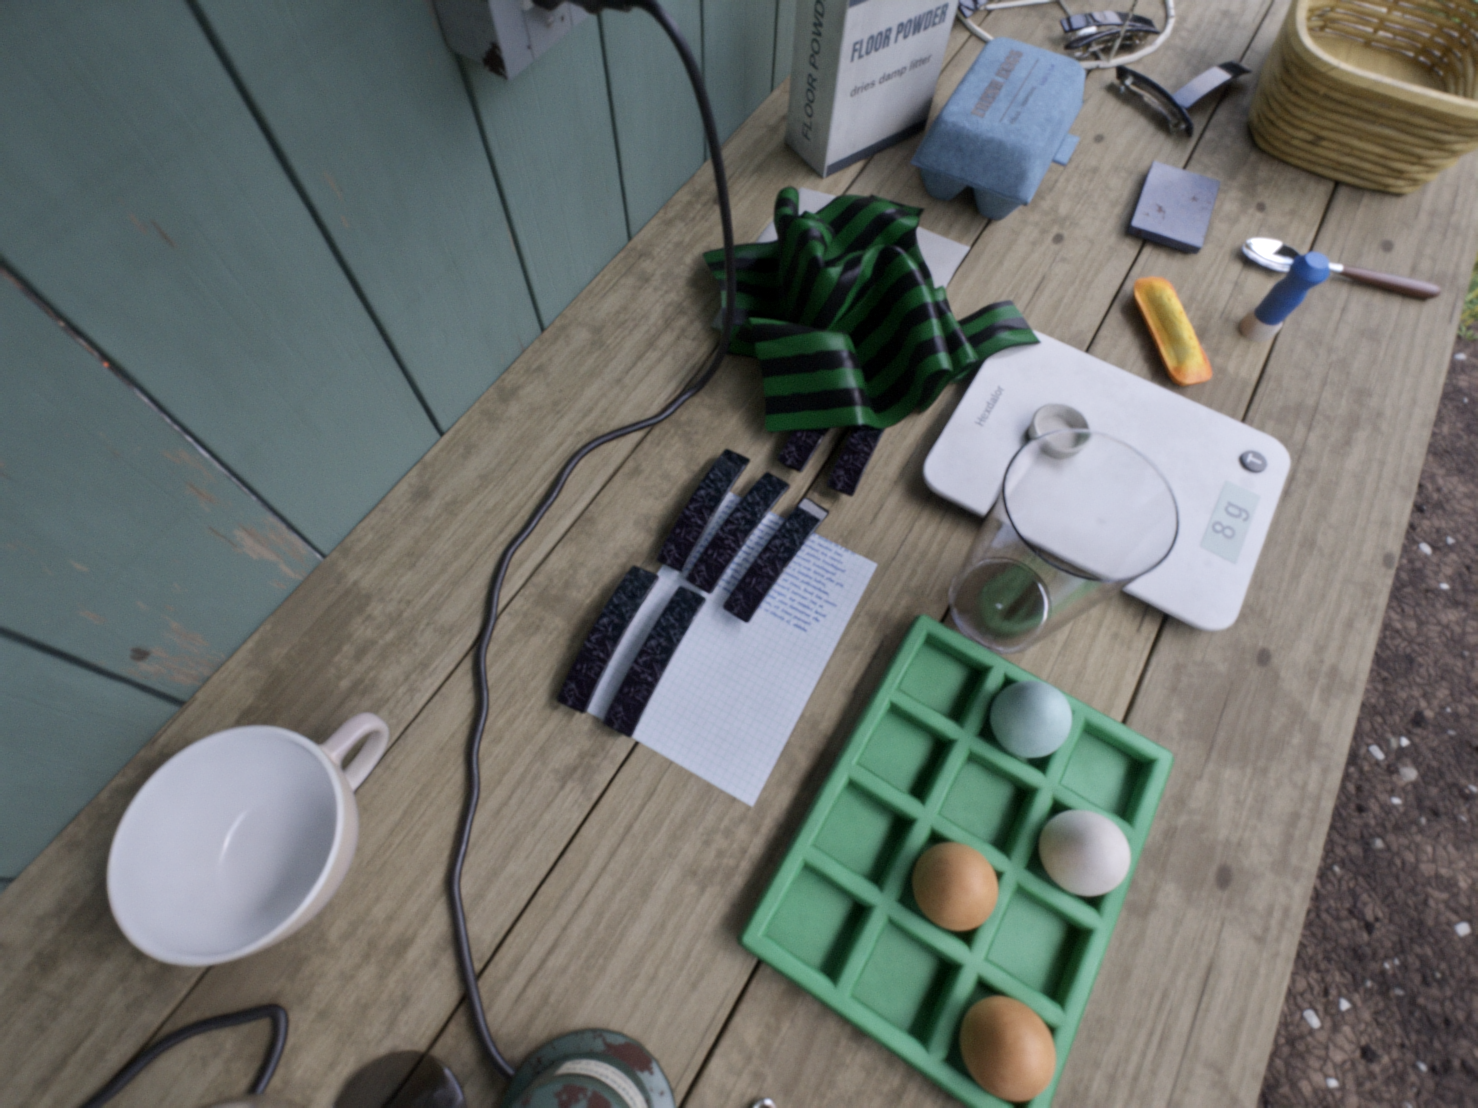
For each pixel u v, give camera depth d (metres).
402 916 0.421
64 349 0.320
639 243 0.651
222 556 0.444
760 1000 0.405
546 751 0.461
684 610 0.486
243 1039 0.394
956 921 0.383
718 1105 0.384
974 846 0.422
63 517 0.354
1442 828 1.264
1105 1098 0.387
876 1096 0.387
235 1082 0.386
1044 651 0.493
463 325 0.526
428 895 0.426
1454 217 0.677
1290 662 0.492
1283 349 0.607
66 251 0.304
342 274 0.421
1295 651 0.495
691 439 0.563
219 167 0.338
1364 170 0.674
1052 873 0.408
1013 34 0.789
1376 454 0.564
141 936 0.359
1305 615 0.506
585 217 0.586
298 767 0.432
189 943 0.373
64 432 0.336
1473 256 0.655
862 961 0.397
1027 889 0.415
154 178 0.318
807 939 0.414
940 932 0.404
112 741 0.441
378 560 0.516
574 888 0.428
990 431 0.548
